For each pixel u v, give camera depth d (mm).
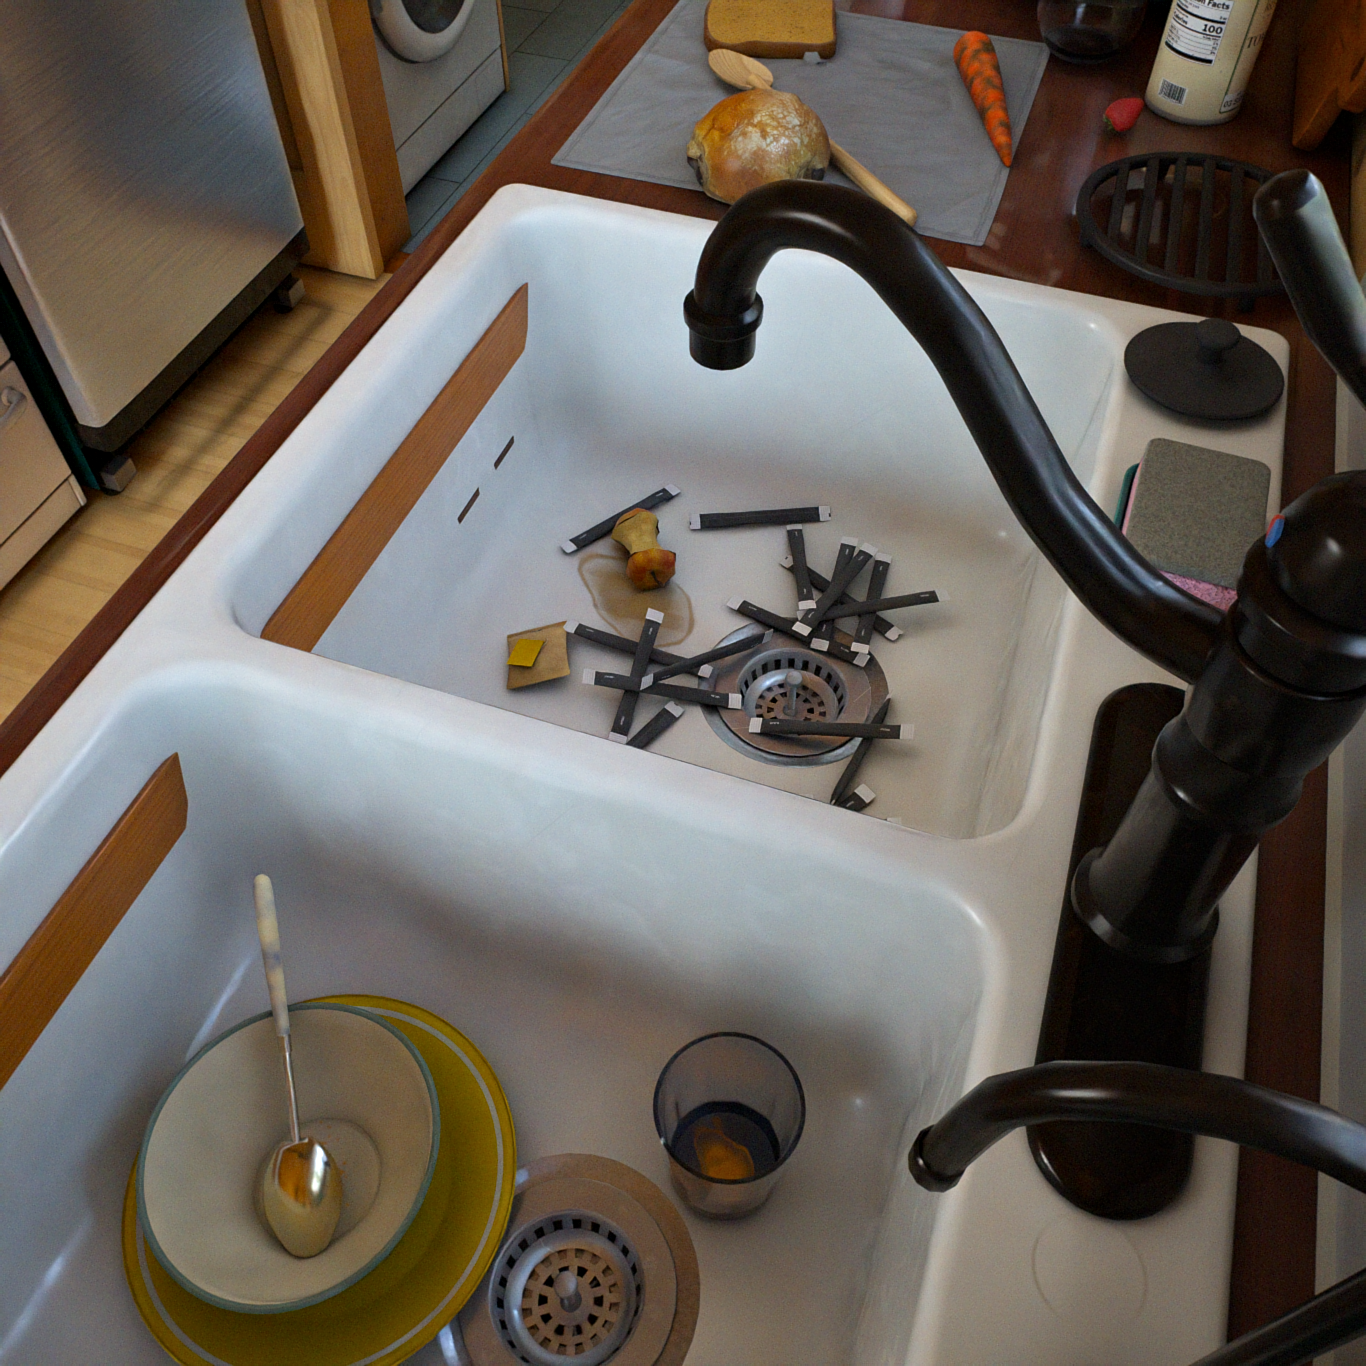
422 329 785
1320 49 972
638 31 1072
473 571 903
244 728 634
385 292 823
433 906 704
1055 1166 450
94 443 1888
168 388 1971
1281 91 1010
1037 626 737
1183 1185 449
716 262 424
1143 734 571
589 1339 620
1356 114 971
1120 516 655
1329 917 532
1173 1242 440
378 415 752
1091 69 1032
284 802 678
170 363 1960
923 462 919
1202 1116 190
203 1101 618
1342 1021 495
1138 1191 443
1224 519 620
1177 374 739
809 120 869
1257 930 530
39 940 567
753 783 566
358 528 753
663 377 944
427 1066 608
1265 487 635
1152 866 461
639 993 688
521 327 908
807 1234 627
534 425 968
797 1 1078
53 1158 612
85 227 1716
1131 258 822
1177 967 498
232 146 1965
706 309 441
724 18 1055
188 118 1853
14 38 1524
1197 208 895
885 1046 636
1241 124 975
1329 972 515
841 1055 661
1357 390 308
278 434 731
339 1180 609
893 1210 561
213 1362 574
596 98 995
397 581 818
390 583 810
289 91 2131
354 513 744
